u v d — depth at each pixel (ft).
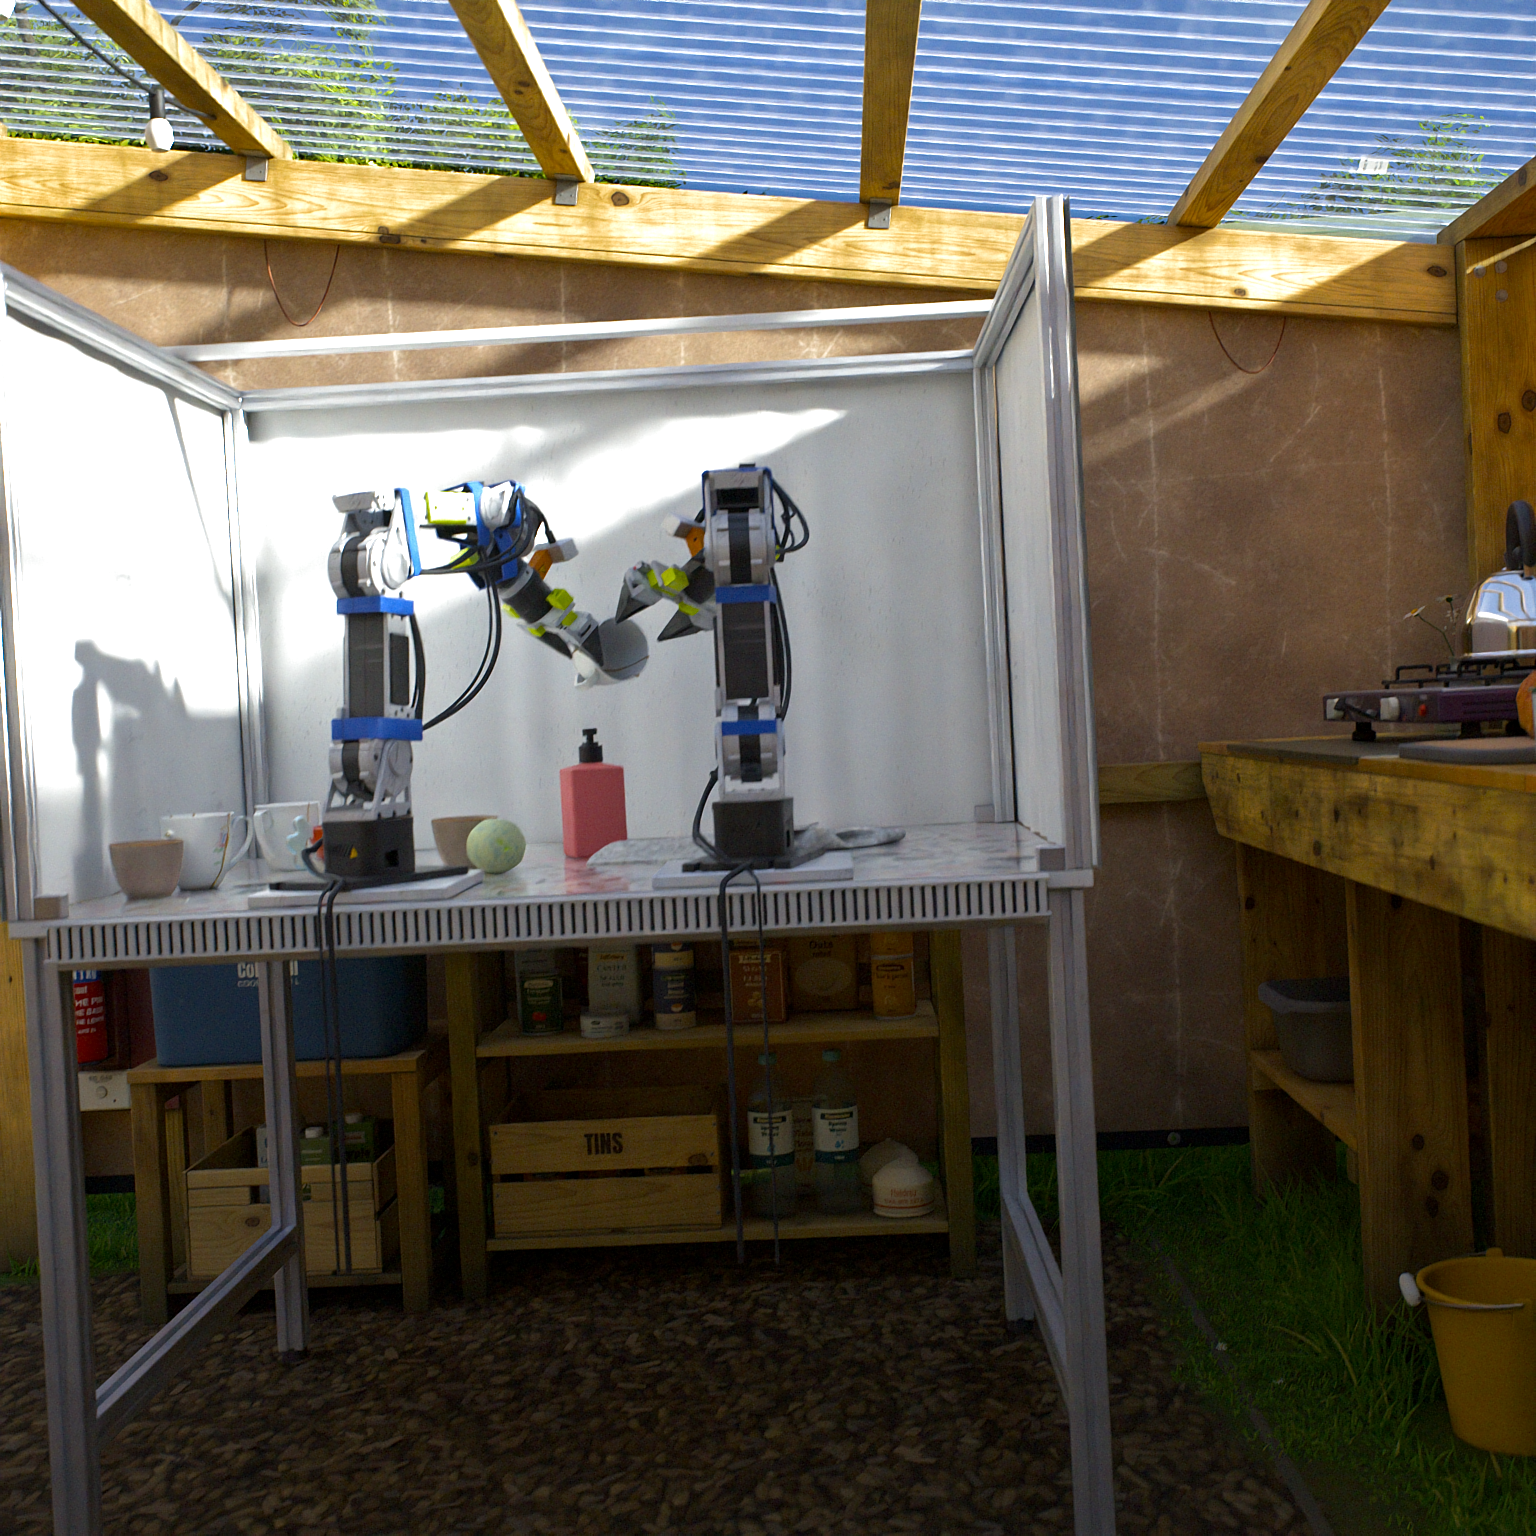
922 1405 9.037
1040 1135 12.261
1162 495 12.148
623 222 12.056
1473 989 10.929
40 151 12.180
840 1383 9.398
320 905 6.962
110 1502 8.429
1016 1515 7.798
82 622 8.068
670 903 7.009
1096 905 12.216
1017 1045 9.989
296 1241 10.119
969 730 10.134
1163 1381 9.222
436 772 10.235
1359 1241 10.622
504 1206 11.135
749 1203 11.642
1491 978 9.033
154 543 9.029
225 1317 8.918
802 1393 9.292
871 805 10.167
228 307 12.332
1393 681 10.161
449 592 10.203
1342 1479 7.999
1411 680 9.869
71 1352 7.248
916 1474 8.259
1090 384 12.147
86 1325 7.330
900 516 10.129
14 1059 12.164
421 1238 10.864
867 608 10.143
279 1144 10.148
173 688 9.166
